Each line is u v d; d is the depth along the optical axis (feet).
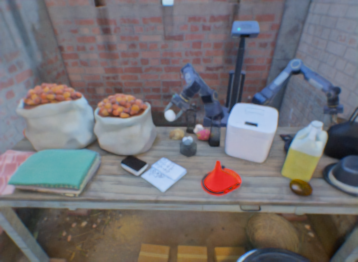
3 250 5.582
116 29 7.576
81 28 7.607
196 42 7.701
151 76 8.500
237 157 4.290
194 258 5.417
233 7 7.038
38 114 4.019
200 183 3.759
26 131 4.332
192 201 3.469
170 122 9.680
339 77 5.417
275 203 3.407
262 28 7.353
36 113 4.014
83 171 3.635
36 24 6.782
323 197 3.439
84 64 8.341
